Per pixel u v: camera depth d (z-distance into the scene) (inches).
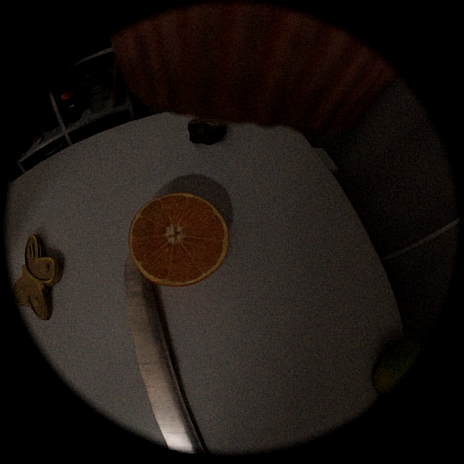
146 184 7.55
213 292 6.42
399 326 6.74
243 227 7.48
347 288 7.16
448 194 5.64
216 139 8.30
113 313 5.53
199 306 6.17
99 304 5.53
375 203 11.17
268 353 5.84
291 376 5.55
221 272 6.72
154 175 7.76
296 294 6.80
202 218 6.02
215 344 5.75
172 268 5.29
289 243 7.52
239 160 8.69
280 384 5.39
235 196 7.93
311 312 6.60
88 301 5.47
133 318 5.32
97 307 5.47
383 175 9.78
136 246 5.36
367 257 7.89
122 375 4.69
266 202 8.05
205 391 5.01
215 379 5.25
